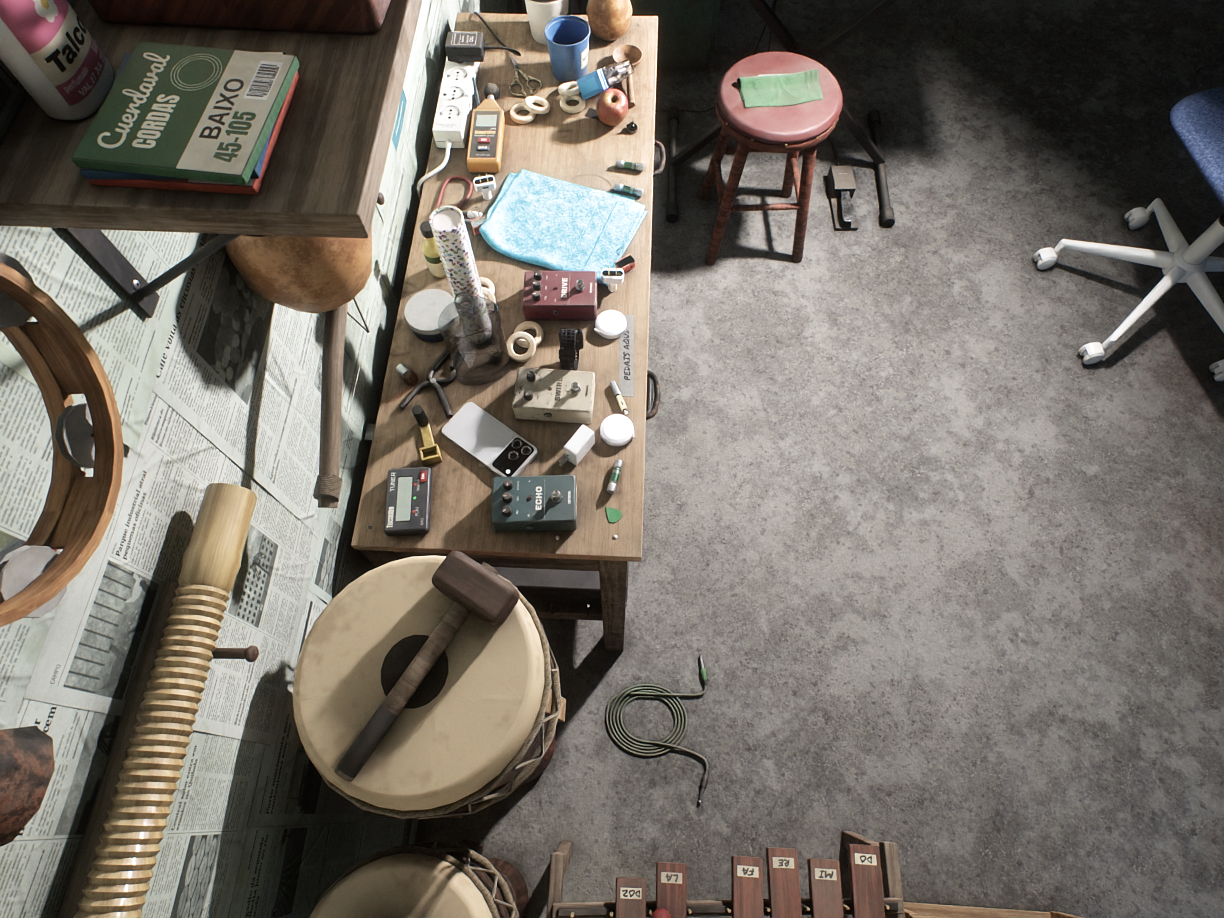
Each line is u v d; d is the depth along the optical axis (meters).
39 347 0.446
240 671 0.823
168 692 0.616
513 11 2.350
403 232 1.331
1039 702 1.674
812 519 1.866
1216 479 1.894
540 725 0.854
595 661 1.727
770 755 1.636
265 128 0.467
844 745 1.642
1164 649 1.719
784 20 2.662
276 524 0.893
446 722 0.814
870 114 2.416
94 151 0.458
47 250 0.535
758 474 1.920
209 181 0.466
